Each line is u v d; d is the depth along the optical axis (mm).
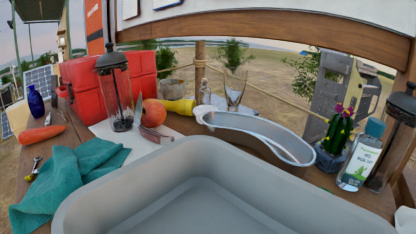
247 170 197
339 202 130
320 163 280
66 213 107
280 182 169
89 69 349
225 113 401
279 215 177
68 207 112
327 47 289
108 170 228
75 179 189
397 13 151
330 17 259
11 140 1418
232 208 210
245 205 208
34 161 238
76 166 207
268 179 179
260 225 185
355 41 243
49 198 150
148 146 332
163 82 537
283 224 175
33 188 170
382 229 91
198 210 206
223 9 400
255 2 336
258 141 309
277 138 350
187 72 5432
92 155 282
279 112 2611
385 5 162
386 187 212
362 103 1341
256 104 2886
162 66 3415
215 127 332
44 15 2980
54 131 330
